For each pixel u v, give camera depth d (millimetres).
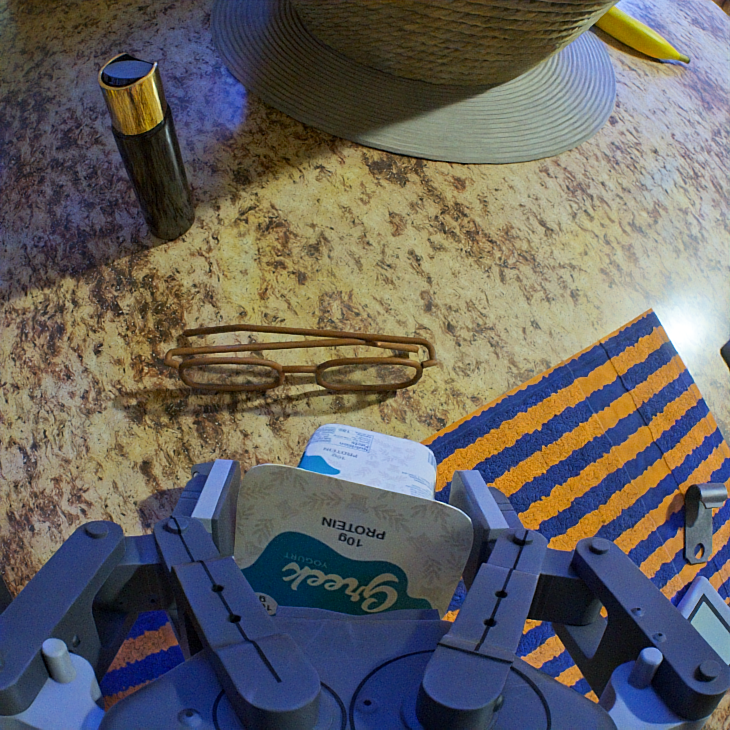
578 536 284
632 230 361
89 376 288
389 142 355
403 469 162
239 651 73
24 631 74
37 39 376
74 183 327
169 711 67
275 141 350
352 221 335
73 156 334
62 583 90
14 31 381
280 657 73
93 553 102
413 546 140
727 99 453
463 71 356
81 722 66
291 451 288
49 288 302
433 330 318
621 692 80
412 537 139
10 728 61
